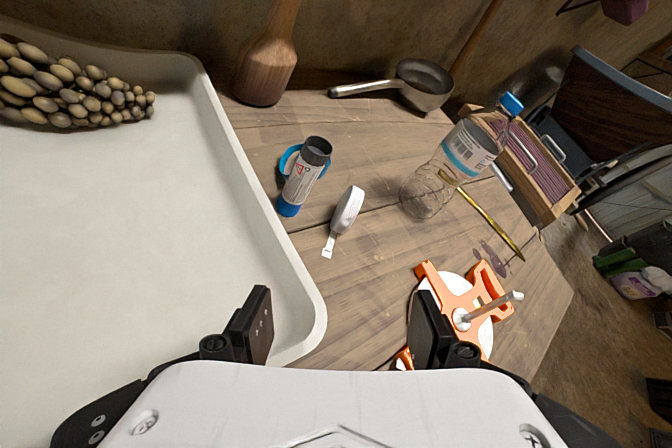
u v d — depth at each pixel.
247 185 0.274
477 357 0.092
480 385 0.063
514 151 0.737
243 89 0.367
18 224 0.193
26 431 0.147
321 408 0.058
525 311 0.414
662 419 1.736
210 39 0.381
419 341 0.121
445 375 0.067
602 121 0.915
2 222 0.190
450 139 0.324
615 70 0.815
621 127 0.876
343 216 0.300
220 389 0.061
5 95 0.214
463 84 0.862
